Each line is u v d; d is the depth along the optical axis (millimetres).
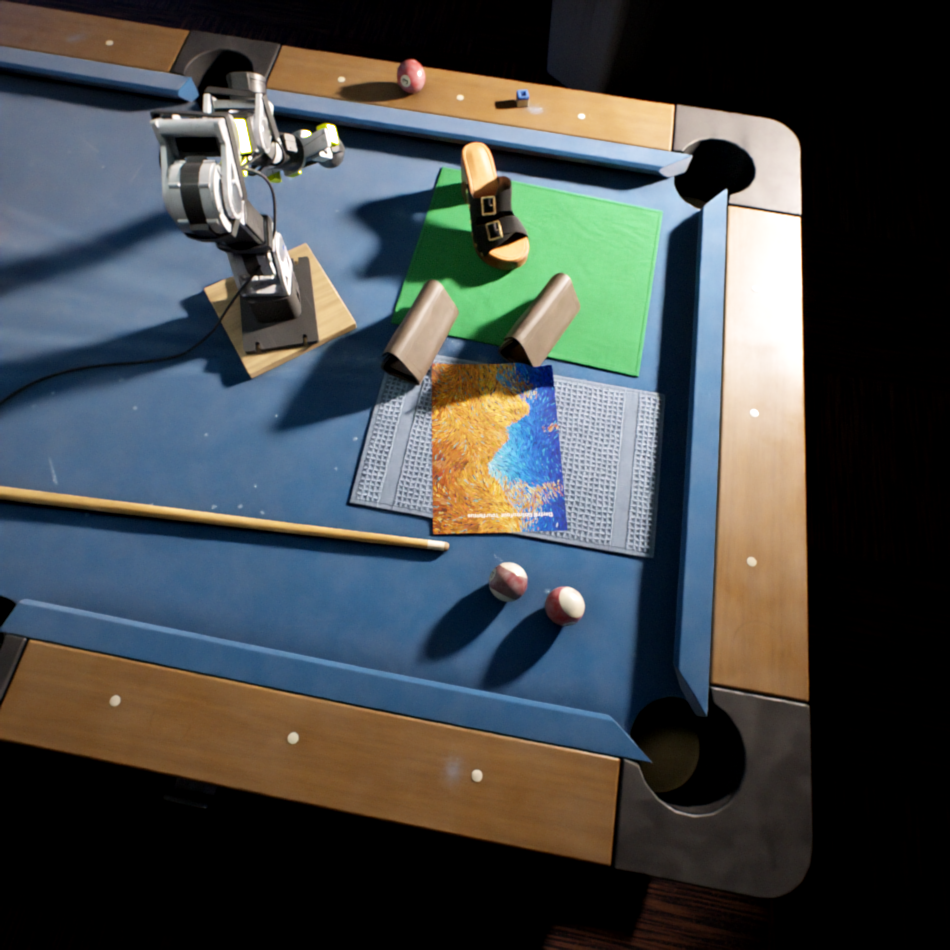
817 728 1522
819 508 1732
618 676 836
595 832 730
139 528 893
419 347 950
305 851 1400
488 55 2365
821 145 2238
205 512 893
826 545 1693
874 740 1515
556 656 843
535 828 730
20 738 751
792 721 778
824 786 1475
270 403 971
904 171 2201
